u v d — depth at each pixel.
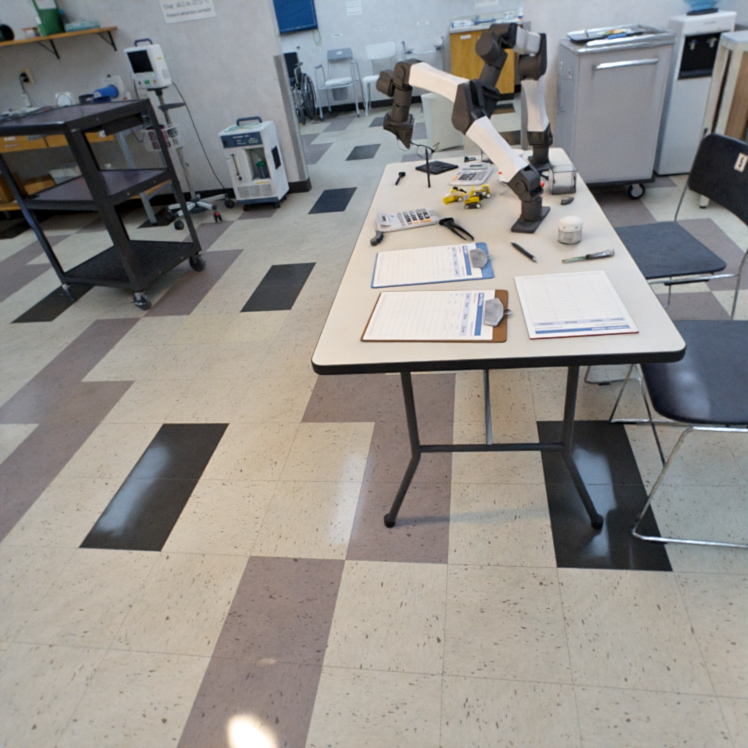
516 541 1.547
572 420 1.316
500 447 1.401
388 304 1.276
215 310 3.005
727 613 1.305
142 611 1.509
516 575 1.459
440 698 1.230
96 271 3.208
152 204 4.920
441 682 1.258
